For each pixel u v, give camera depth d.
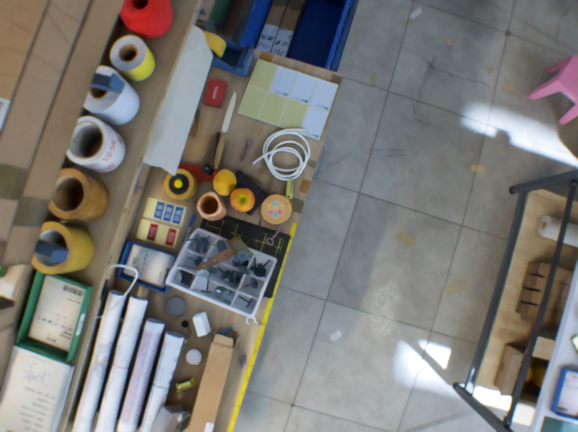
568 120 2.116
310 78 1.371
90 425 1.241
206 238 1.285
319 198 2.153
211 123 1.368
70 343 0.849
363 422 2.072
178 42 0.903
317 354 2.098
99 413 1.258
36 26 0.451
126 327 1.245
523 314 1.876
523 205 2.007
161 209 1.346
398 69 2.202
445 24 2.221
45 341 0.849
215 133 1.365
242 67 1.299
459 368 2.091
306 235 2.140
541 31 2.220
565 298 1.846
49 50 0.483
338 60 2.053
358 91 2.193
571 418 1.307
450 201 2.152
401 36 2.216
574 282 1.379
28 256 0.567
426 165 2.165
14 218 0.515
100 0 0.548
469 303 2.114
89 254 0.850
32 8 0.452
